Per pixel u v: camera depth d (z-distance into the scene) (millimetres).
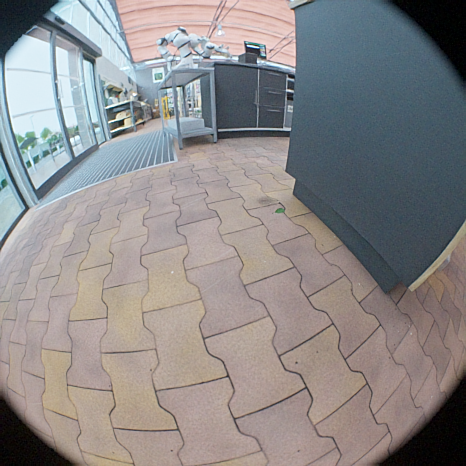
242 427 159
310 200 644
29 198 826
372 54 135
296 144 584
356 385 179
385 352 211
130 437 108
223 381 243
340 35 166
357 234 441
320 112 407
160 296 394
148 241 545
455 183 92
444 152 99
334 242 518
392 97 166
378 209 324
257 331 327
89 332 287
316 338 295
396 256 281
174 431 145
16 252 457
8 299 246
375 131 259
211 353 291
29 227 641
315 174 539
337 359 244
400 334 227
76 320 302
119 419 137
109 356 253
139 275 440
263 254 496
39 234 581
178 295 399
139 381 224
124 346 281
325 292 383
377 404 114
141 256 494
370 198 343
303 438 116
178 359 276
